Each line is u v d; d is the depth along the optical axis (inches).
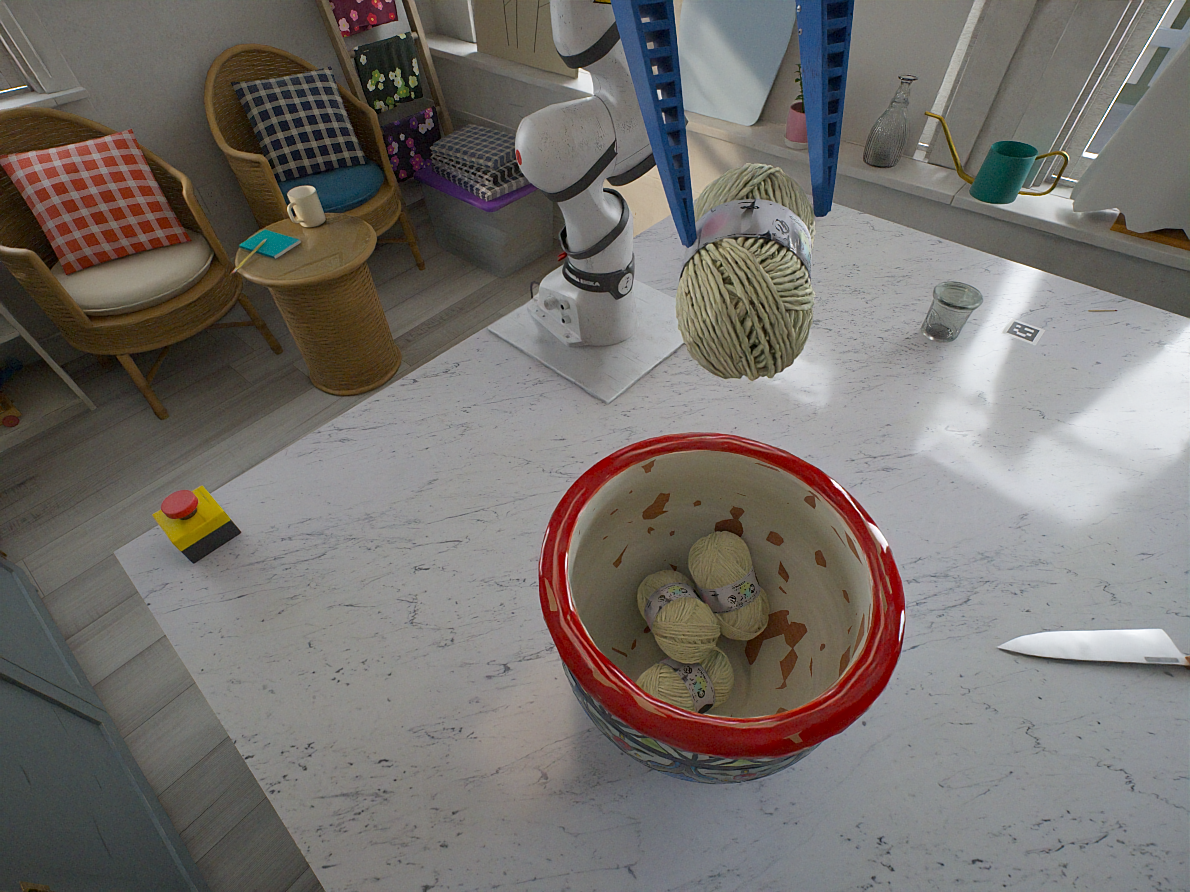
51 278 66.89
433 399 40.12
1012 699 26.48
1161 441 36.15
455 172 96.23
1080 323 43.80
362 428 38.47
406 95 102.83
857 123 71.30
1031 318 44.34
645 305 46.07
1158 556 31.02
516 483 35.17
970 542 31.81
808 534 23.27
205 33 84.11
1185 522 32.35
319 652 28.63
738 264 10.26
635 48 10.08
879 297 46.57
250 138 92.36
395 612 29.90
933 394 39.29
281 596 30.65
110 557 66.94
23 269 66.81
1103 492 33.77
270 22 89.18
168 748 53.55
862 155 70.27
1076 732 25.55
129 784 46.54
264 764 25.44
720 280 10.28
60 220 71.81
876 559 19.40
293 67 90.93
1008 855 22.77
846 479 34.79
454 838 23.50
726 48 74.02
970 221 64.84
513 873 22.71
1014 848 22.91
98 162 72.89
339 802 24.43
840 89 11.23
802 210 11.54
